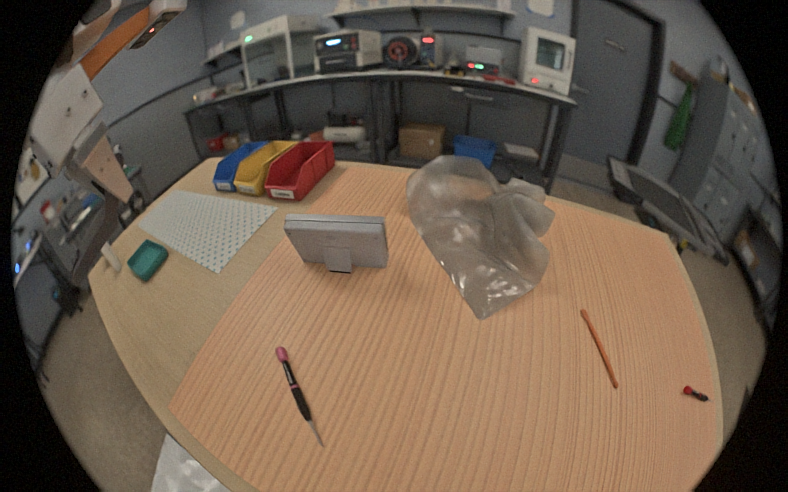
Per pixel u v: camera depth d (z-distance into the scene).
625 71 1.232
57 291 0.651
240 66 2.269
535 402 0.238
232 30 1.911
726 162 0.660
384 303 0.362
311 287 0.383
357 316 0.346
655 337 0.256
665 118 1.185
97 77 0.747
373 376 0.281
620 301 0.327
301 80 1.652
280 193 0.564
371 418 0.241
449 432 0.225
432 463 0.199
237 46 1.912
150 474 0.361
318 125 2.641
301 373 0.280
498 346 0.303
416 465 0.198
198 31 1.817
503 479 0.172
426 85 2.028
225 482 0.150
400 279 0.393
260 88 1.771
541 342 0.299
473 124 2.144
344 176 0.638
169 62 1.670
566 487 0.141
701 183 0.978
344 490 0.173
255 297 0.365
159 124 1.939
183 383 0.238
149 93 1.607
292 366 0.286
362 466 0.197
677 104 1.016
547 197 0.569
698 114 0.830
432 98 2.098
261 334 0.317
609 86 1.423
